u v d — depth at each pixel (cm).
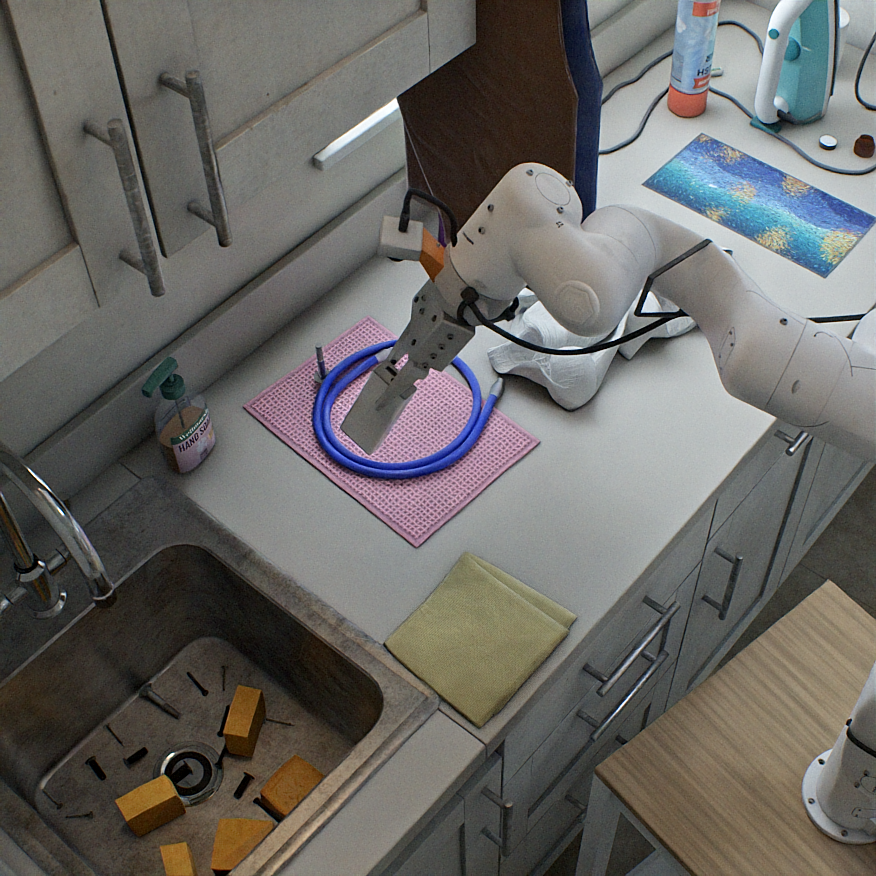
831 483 233.9
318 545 153.8
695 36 191.7
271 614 151.7
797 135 200.9
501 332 110.1
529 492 157.8
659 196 192.0
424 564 151.6
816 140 200.0
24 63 83.2
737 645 246.1
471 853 162.8
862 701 115.5
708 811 148.2
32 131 87.7
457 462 160.7
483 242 105.3
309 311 178.7
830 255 182.8
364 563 152.0
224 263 162.7
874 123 202.7
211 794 154.9
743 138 200.6
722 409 165.2
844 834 145.2
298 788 152.0
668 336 172.0
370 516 156.3
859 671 159.0
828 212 188.8
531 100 126.8
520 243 103.2
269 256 169.3
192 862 145.2
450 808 145.8
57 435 152.9
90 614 149.4
